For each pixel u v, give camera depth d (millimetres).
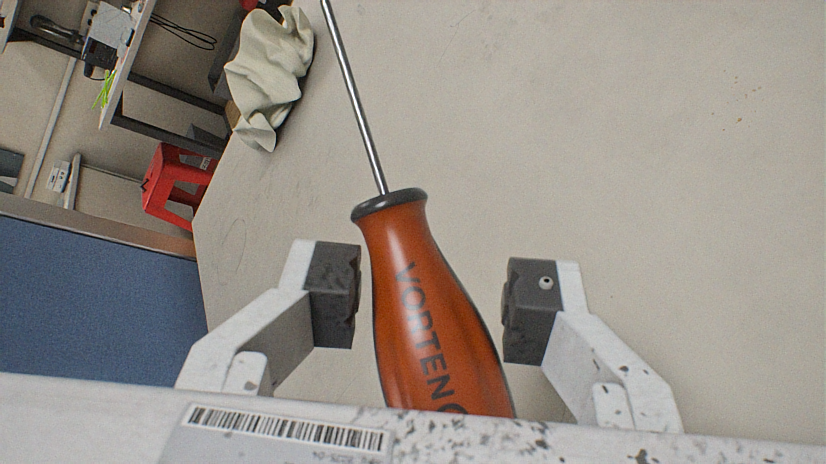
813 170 210
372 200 128
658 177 261
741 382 211
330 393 434
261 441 83
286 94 626
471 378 121
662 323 241
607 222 276
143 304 712
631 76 287
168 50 2974
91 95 2957
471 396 121
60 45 2760
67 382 91
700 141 249
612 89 295
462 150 382
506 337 126
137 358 634
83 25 2743
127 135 3123
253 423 86
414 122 438
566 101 318
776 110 226
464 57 407
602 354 108
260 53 626
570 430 88
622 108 286
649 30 286
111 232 797
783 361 202
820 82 216
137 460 81
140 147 3180
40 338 590
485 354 125
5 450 81
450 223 372
